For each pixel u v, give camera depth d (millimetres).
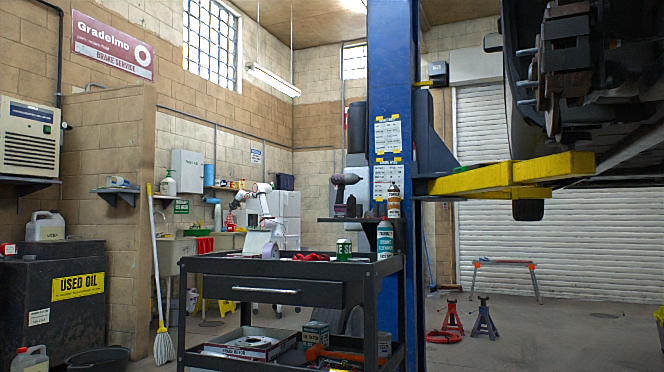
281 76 7430
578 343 3770
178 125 5087
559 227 5989
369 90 2487
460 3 6190
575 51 756
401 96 2412
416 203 2629
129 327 3336
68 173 3704
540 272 6025
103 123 3587
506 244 6219
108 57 4238
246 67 4964
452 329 4015
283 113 7454
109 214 3495
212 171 5407
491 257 6285
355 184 2551
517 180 1532
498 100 6432
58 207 3722
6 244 3032
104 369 2913
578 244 5884
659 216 5580
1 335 2907
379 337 1766
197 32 5584
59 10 3760
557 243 5979
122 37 4399
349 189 2563
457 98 6664
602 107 1196
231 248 5119
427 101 2425
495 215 6313
